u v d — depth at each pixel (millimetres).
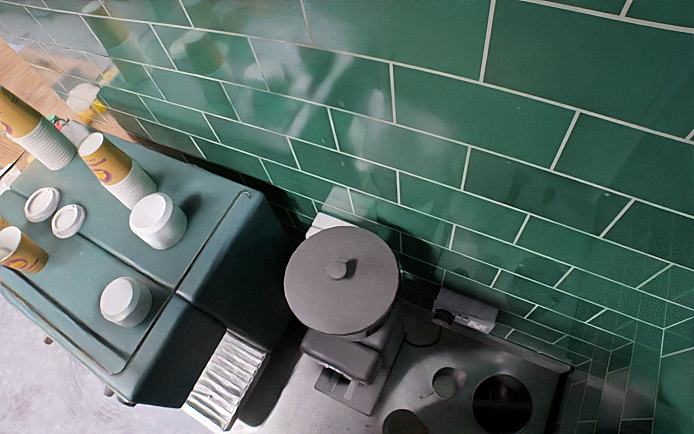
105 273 731
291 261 663
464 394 1009
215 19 480
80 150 667
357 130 548
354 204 749
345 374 787
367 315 596
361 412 1001
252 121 663
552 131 384
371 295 609
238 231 742
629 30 265
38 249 745
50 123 856
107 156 678
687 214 377
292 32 442
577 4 269
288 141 664
